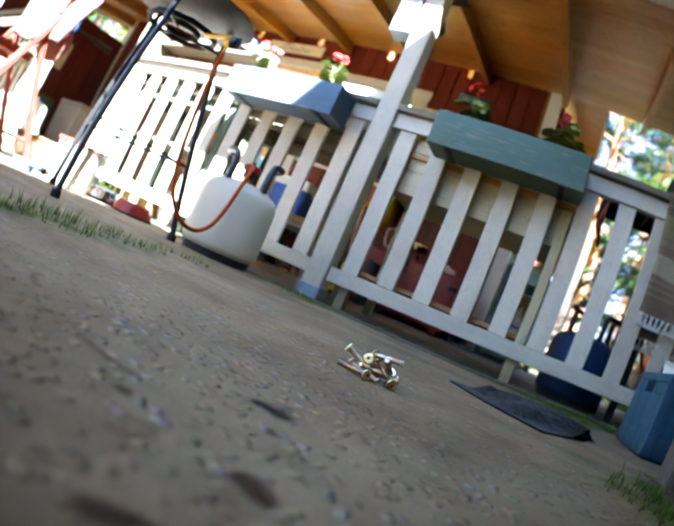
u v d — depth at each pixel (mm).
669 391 893
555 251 1777
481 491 339
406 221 1971
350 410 448
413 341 2004
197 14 1487
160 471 188
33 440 155
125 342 341
